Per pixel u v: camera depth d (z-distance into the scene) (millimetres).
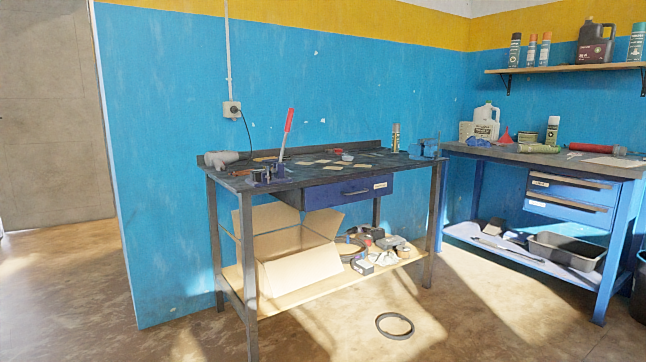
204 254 1864
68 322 1789
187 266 1822
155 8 1503
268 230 1894
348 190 1614
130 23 1461
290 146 2039
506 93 2607
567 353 1591
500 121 2675
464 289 2146
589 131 2184
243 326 1785
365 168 1663
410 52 2449
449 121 2866
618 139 2061
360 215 2486
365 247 2094
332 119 2174
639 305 1798
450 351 1613
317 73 2045
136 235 1646
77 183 3145
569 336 1708
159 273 1745
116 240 2840
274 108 1930
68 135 3037
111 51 1442
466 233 2575
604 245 2190
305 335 1722
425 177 2829
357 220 2479
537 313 1898
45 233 2964
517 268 2413
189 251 1813
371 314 1894
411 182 2740
